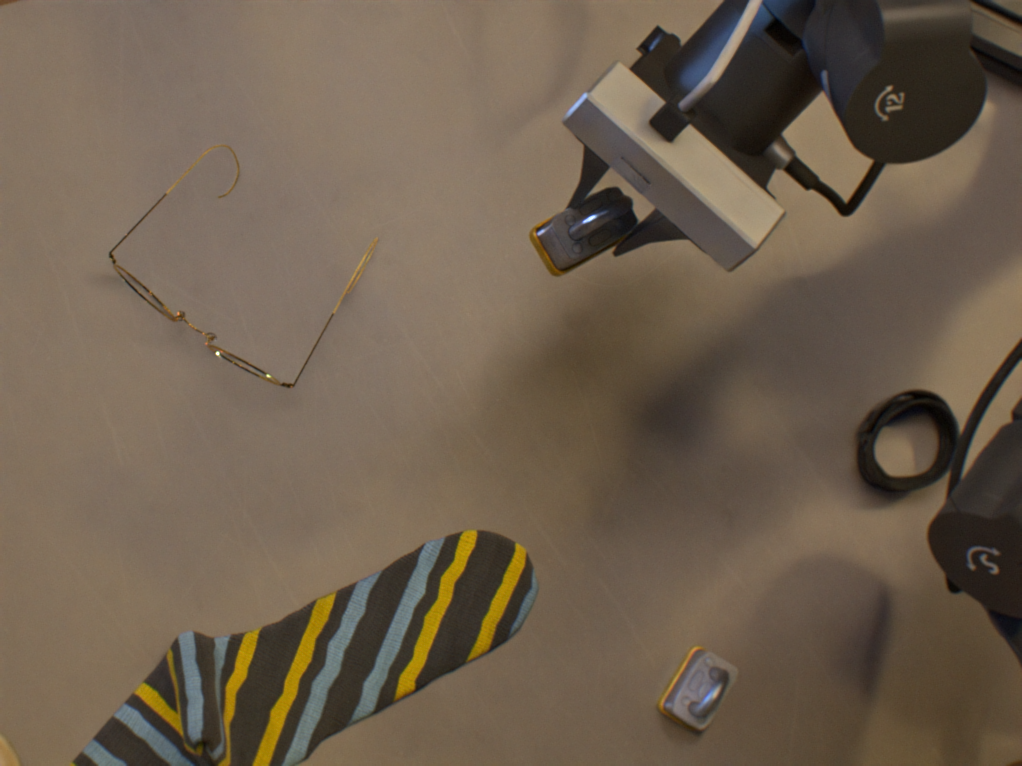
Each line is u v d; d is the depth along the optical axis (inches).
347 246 42.77
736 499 41.69
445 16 43.95
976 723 40.69
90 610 40.98
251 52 43.70
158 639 40.87
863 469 41.14
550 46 43.84
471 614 40.76
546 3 44.06
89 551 41.25
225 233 42.80
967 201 43.22
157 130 43.28
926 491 41.78
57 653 40.77
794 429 42.04
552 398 42.12
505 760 40.43
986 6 42.81
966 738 40.62
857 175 43.31
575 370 42.26
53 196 42.91
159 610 41.01
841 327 42.55
